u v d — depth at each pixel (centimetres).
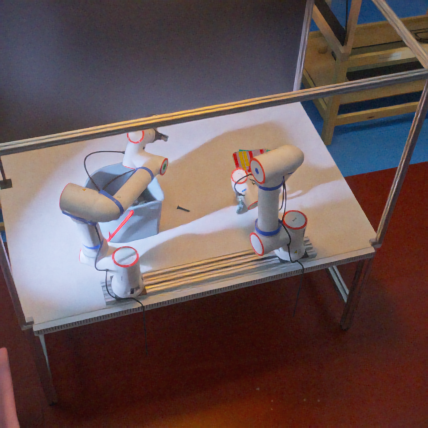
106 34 350.3
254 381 389.4
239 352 400.7
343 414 378.4
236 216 359.6
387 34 555.3
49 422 371.2
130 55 363.7
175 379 388.9
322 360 398.8
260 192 303.5
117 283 318.7
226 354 399.6
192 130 399.3
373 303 424.2
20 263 337.3
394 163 500.2
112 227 336.2
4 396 313.0
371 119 504.8
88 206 275.2
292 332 409.9
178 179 374.9
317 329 411.6
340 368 395.9
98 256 308.7
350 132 519.5
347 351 402.9
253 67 393.5
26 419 372.0
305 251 341.8
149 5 345.2
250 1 360.4
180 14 354.1
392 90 511.9
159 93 387.8
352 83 264.4
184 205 363.4
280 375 392.1
